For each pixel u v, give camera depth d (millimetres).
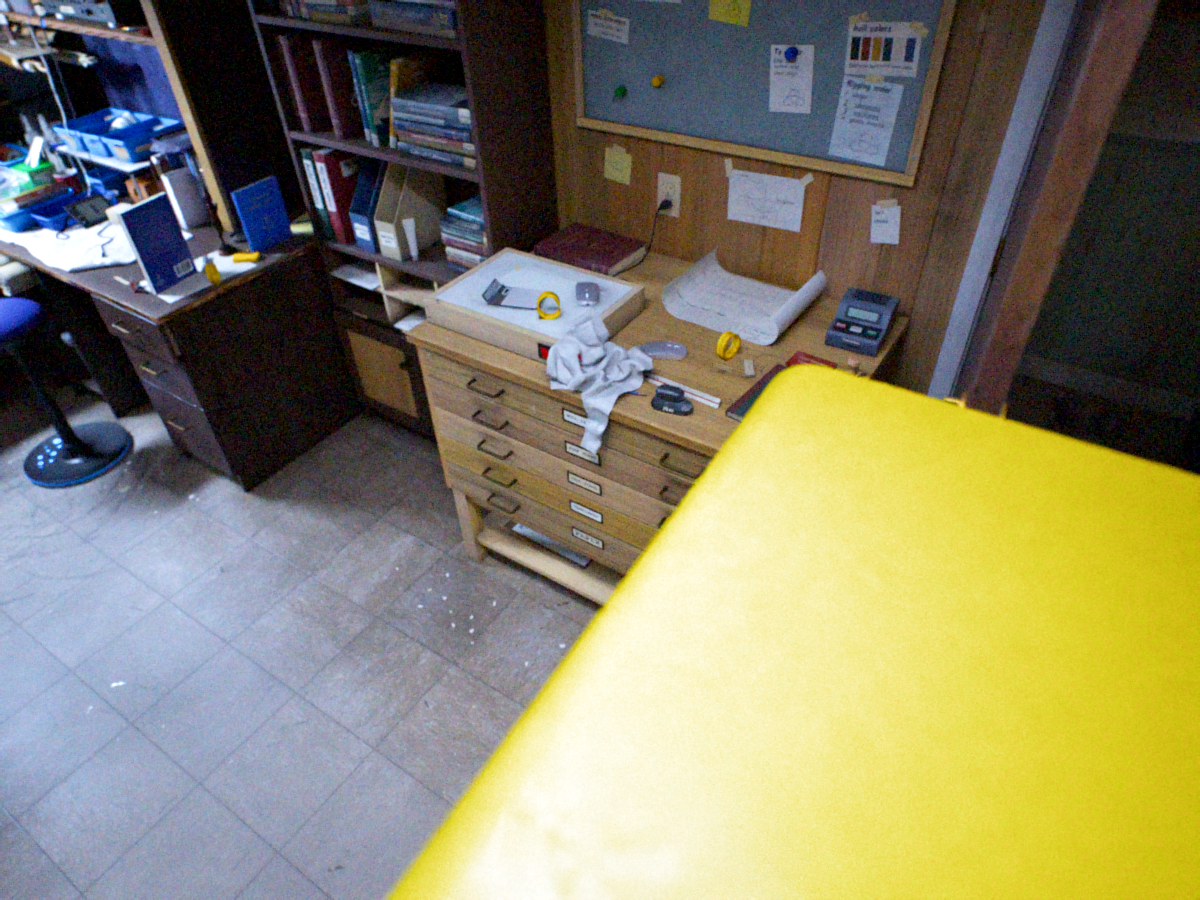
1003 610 664
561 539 2067
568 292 1889
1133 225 2643
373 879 1739
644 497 1758
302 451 2896
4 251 2650
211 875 1757
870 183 1765
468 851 522
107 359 2999
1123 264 2725
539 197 2218
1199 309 2672
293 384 2754
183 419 2636
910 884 500
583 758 568
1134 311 2789
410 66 2051
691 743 576
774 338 1810
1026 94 1490
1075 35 1326
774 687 610
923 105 1595
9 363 3466
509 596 2350
